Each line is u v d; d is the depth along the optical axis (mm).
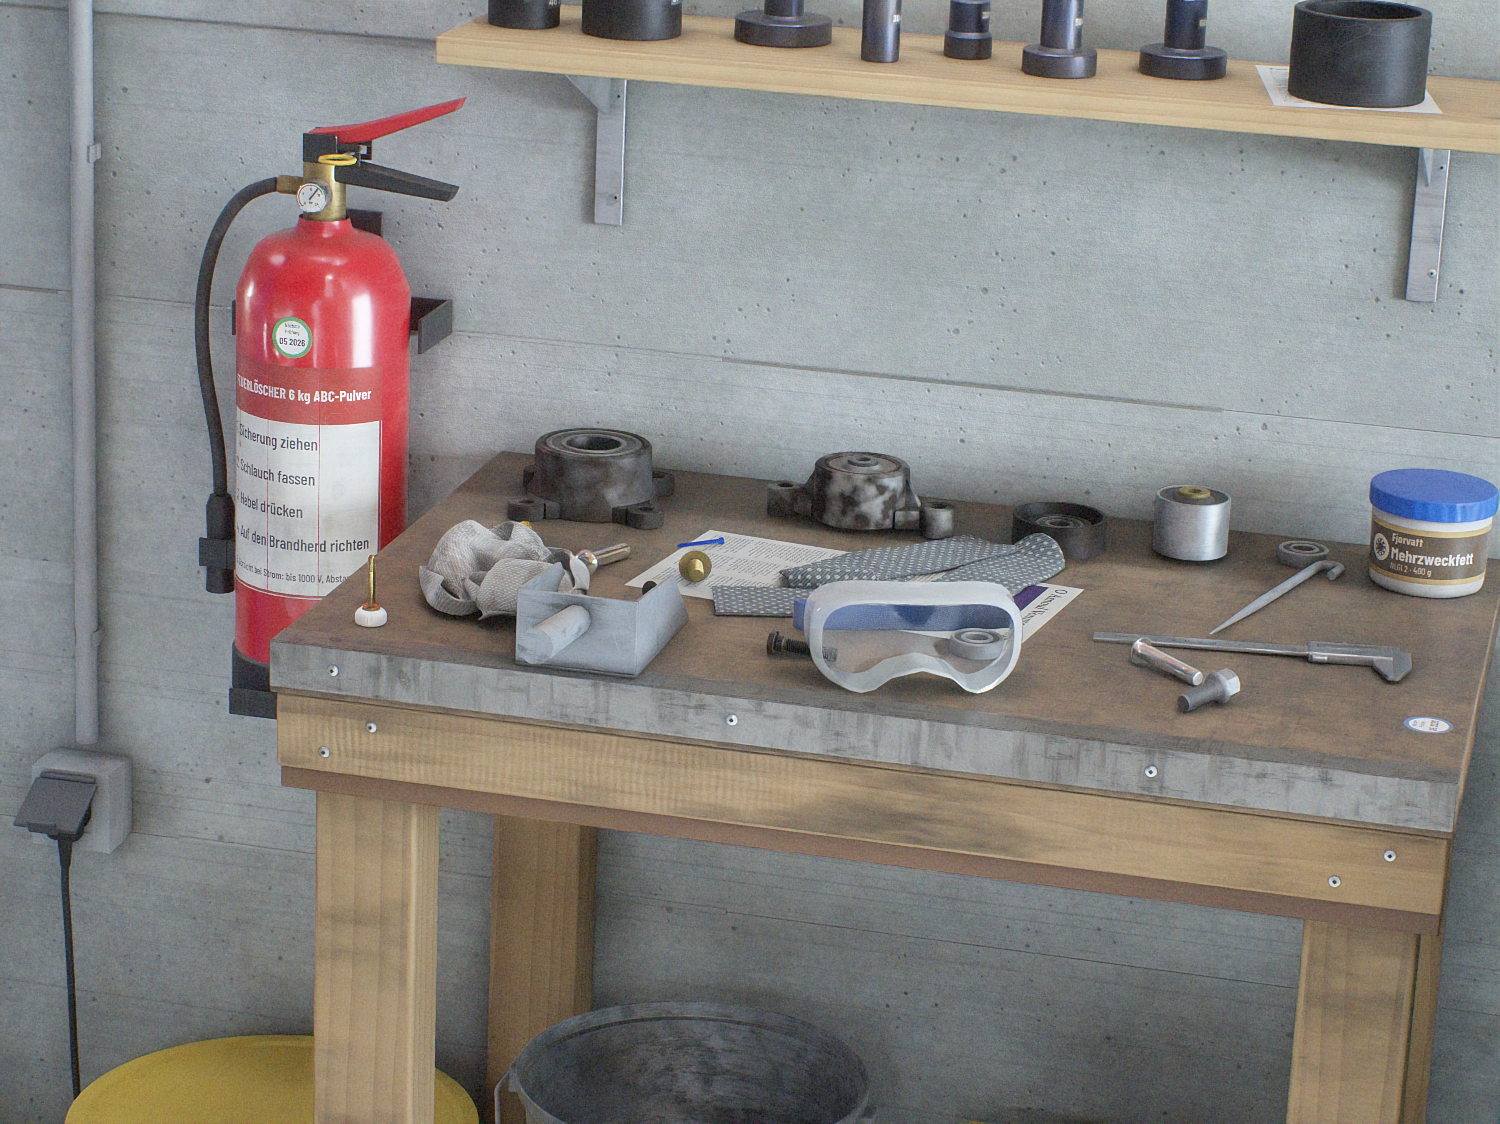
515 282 3282
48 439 3429
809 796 2740
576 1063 3238
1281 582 3049
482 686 2772
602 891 3419
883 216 3187
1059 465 3208
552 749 2779
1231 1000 3303
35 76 3337
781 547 3082
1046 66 2956
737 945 3402
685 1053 3282
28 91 3342
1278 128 2884
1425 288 3088
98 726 3480
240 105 3298
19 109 3349
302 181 3196
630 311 3264
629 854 3403
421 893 2901
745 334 3244
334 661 2795
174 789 3496
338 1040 2934
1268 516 3177
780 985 3403
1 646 3498
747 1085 3279
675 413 3278
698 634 2862
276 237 3196
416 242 3293
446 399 3326
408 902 2887
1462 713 2762
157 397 3392
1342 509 3160
